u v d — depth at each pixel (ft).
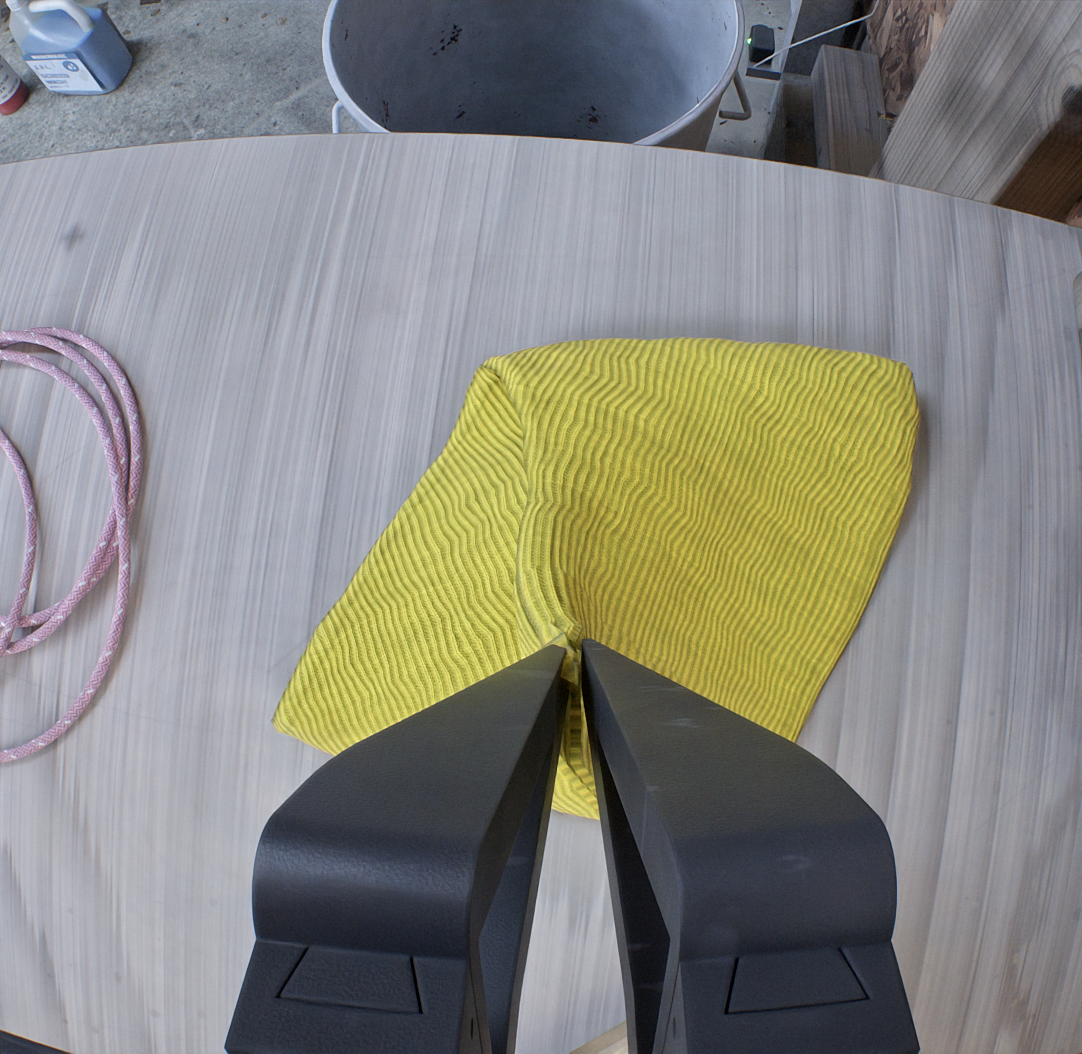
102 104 4.553
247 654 0.649
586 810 0.579
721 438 0.612
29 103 4.612
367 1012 0.205
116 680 0.649
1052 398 0.660
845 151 3.169
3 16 4.821
